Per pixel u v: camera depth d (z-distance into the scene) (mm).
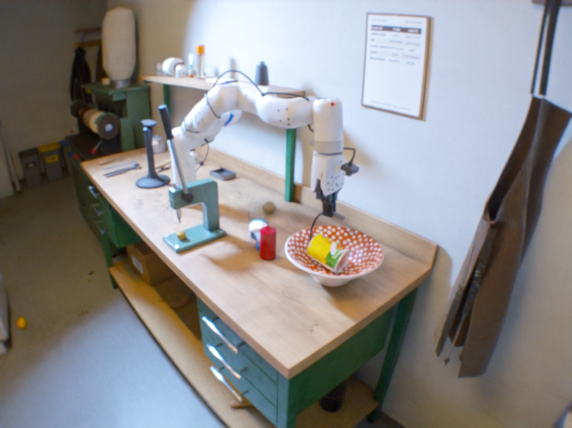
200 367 1637
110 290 2385
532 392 952
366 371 1563
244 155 1816
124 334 2023
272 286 1055
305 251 1126
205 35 1796
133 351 1909
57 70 4013
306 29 1291
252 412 1424
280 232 1338
